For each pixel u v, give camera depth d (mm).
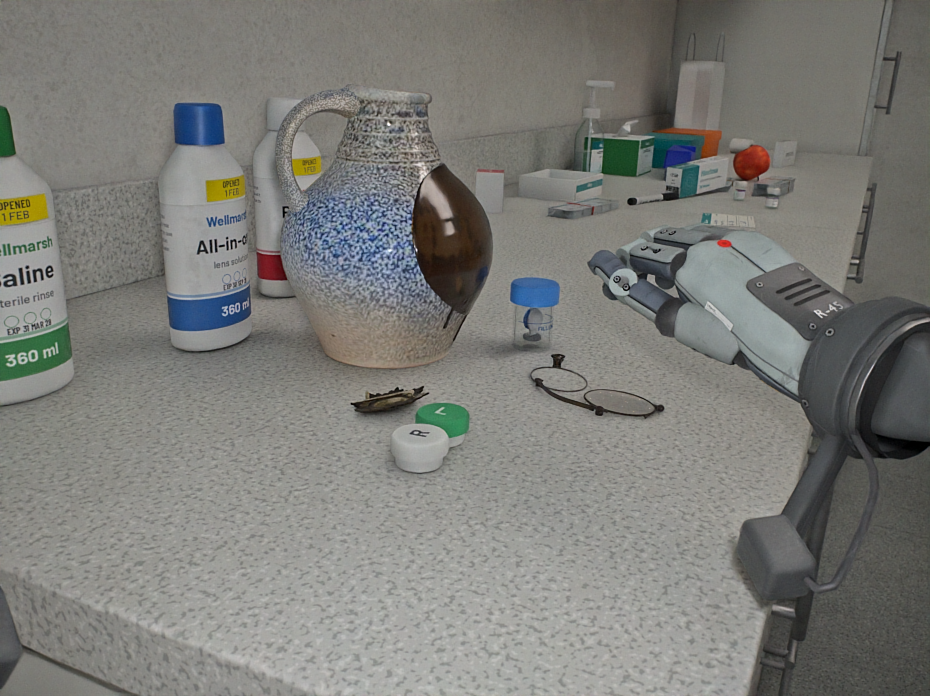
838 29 2355
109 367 563
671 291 815
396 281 531
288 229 558
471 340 646
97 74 722
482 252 564
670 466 449
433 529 379
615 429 493
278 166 546
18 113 662
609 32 1975
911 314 321
